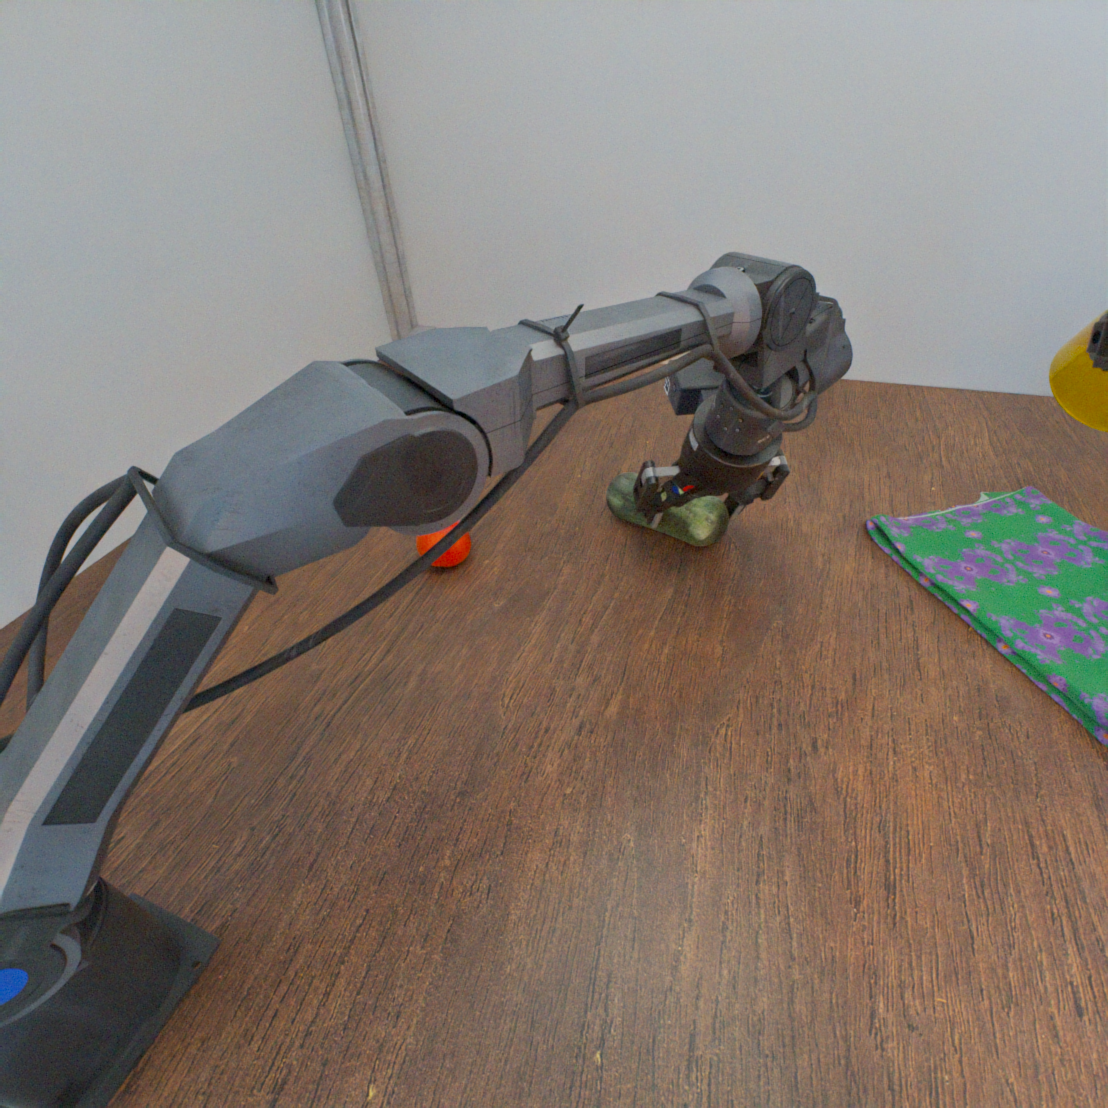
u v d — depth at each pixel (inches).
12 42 20.39
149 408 27.26
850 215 31.84
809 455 30.35
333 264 37.01
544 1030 12.77
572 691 19.61
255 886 15.31
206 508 8.62
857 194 31.18
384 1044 12.70
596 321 12.40
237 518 8.87
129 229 25.09
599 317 12.63
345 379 10.28
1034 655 19.09
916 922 14.03
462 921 14.47
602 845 15.72
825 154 30.57
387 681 20.27
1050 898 14.30
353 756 18.10
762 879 14.91
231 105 28.58
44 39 21.22
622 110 32.16
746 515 26.65
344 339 39.17
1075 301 31.06
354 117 35.60
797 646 20.67
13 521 22.86
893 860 15.12
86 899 10.41
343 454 8.99
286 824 16.54
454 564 24.30
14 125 20.83
